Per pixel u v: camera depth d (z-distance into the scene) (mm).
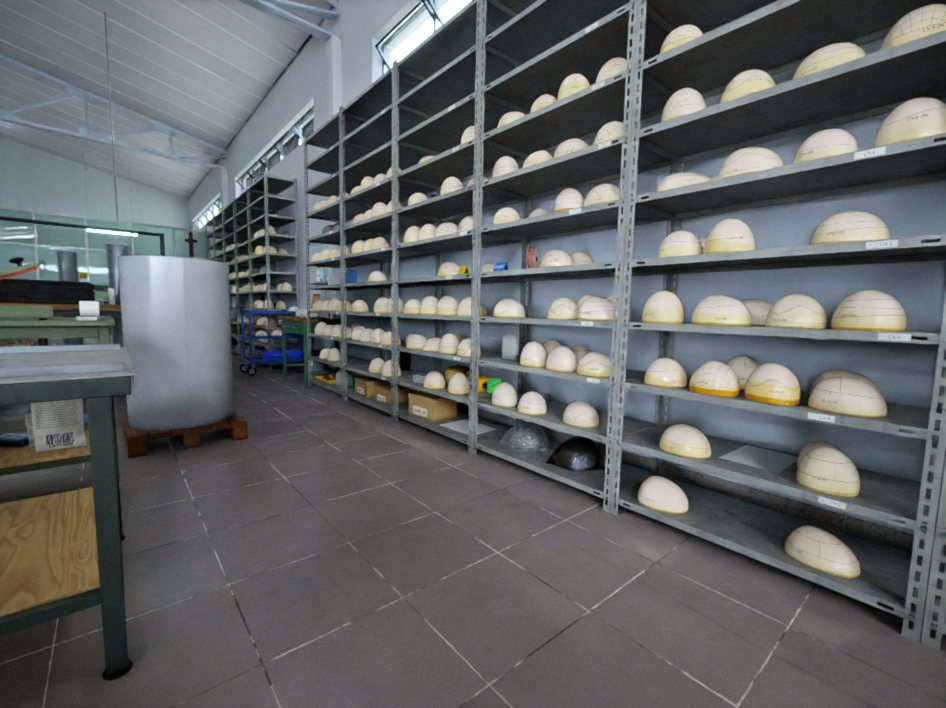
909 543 1657
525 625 1290
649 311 1854
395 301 3493
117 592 1067
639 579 1526
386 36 4478
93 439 1012
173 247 12094
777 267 1850
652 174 2363
